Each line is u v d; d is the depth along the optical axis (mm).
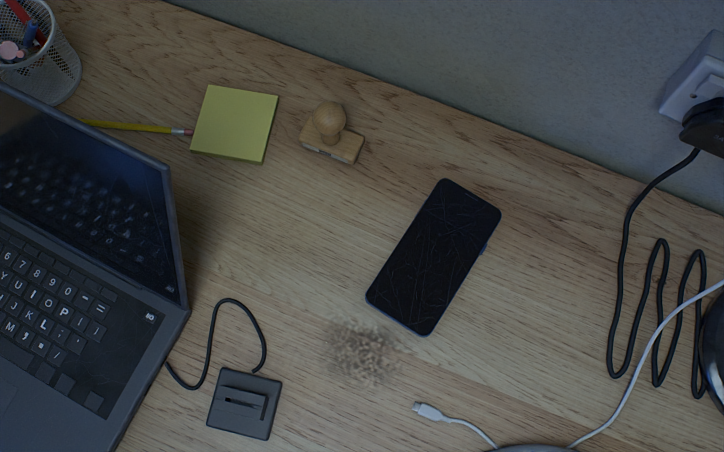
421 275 652
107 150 464
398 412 623
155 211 501
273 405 616
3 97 477
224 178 689
